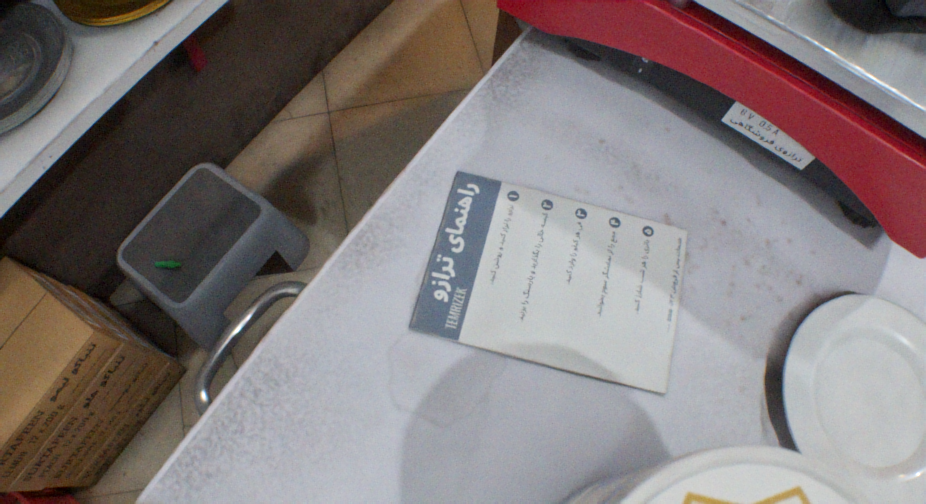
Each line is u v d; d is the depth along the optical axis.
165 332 1.265
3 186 0.571
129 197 1.170
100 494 1.125
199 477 0.282
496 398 0.305
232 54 1.202
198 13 0.680
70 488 1.124
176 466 0.283
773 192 0.360
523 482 0.289
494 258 0.332
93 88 0.622
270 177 1.423
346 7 1.471
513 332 0.316
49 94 0.595
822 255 0.345
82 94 0.619
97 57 0.639
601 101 0.379
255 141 1.460
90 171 1.032
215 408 0.295
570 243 0.337
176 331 1.267
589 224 0.342
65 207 1.022
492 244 0.335
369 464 0.289
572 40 0.369
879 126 0.274
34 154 0.587
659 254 0.337
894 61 0.253
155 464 1.156
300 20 1.338
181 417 1.197
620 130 0.371
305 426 0.295
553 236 0.338
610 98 0.381
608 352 0.314
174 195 1.153
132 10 0.636
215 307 1.135
